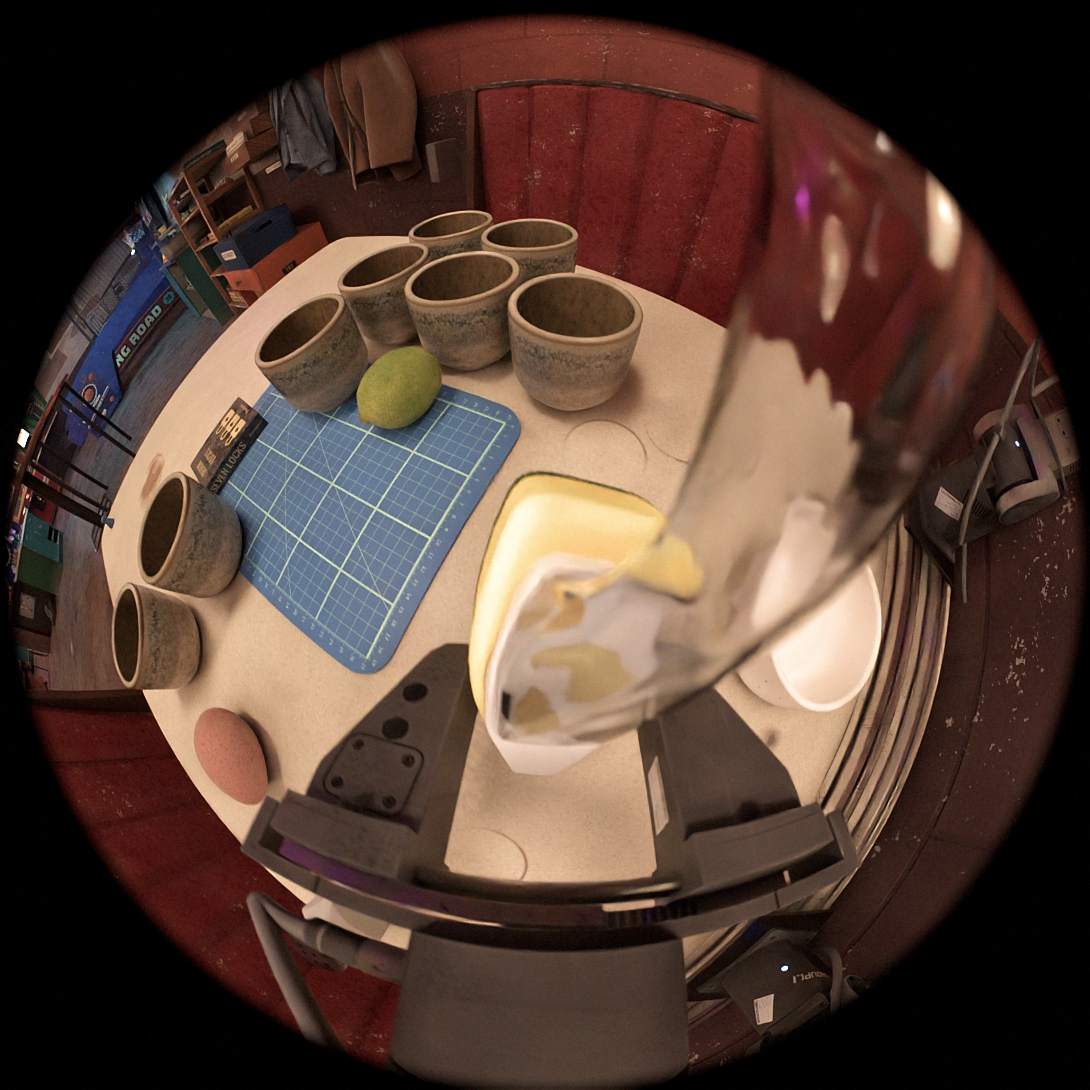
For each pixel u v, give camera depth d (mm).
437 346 224
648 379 266
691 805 62
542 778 187
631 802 182
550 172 423
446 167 420
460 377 263
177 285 951
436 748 79
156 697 174
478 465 237
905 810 144
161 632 141
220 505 183
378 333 245
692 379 269
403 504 229
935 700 192
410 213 755
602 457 244
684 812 61
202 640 197
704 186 328
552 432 249
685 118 190
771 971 67
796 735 192
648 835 175
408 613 209
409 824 58
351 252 352
